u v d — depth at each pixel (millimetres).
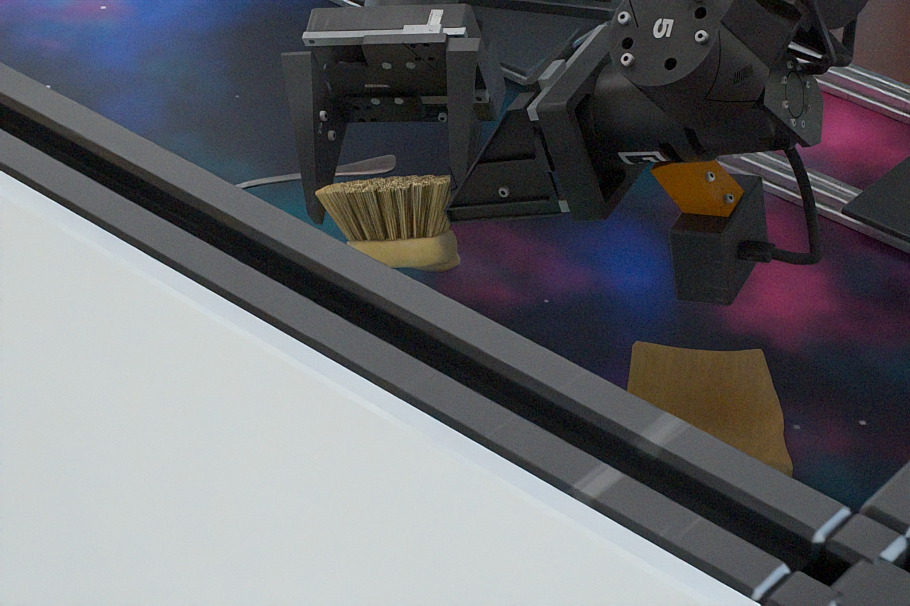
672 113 1022
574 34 1146
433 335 401
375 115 1245
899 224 1356
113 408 456
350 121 1254
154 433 448
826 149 1479
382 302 409
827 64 1041
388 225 1190
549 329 1320
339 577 422
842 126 1503
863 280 1352
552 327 1321
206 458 437
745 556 348
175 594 479
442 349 401
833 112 1518
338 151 1248
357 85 1228
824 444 1224
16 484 512
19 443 499
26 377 479
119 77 1587
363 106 1239
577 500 362
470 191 1144
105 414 460
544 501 361
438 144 1498
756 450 1210
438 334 401
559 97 1072
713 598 341
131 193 454
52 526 509
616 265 1373
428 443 375
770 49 1016
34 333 465
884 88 1504
